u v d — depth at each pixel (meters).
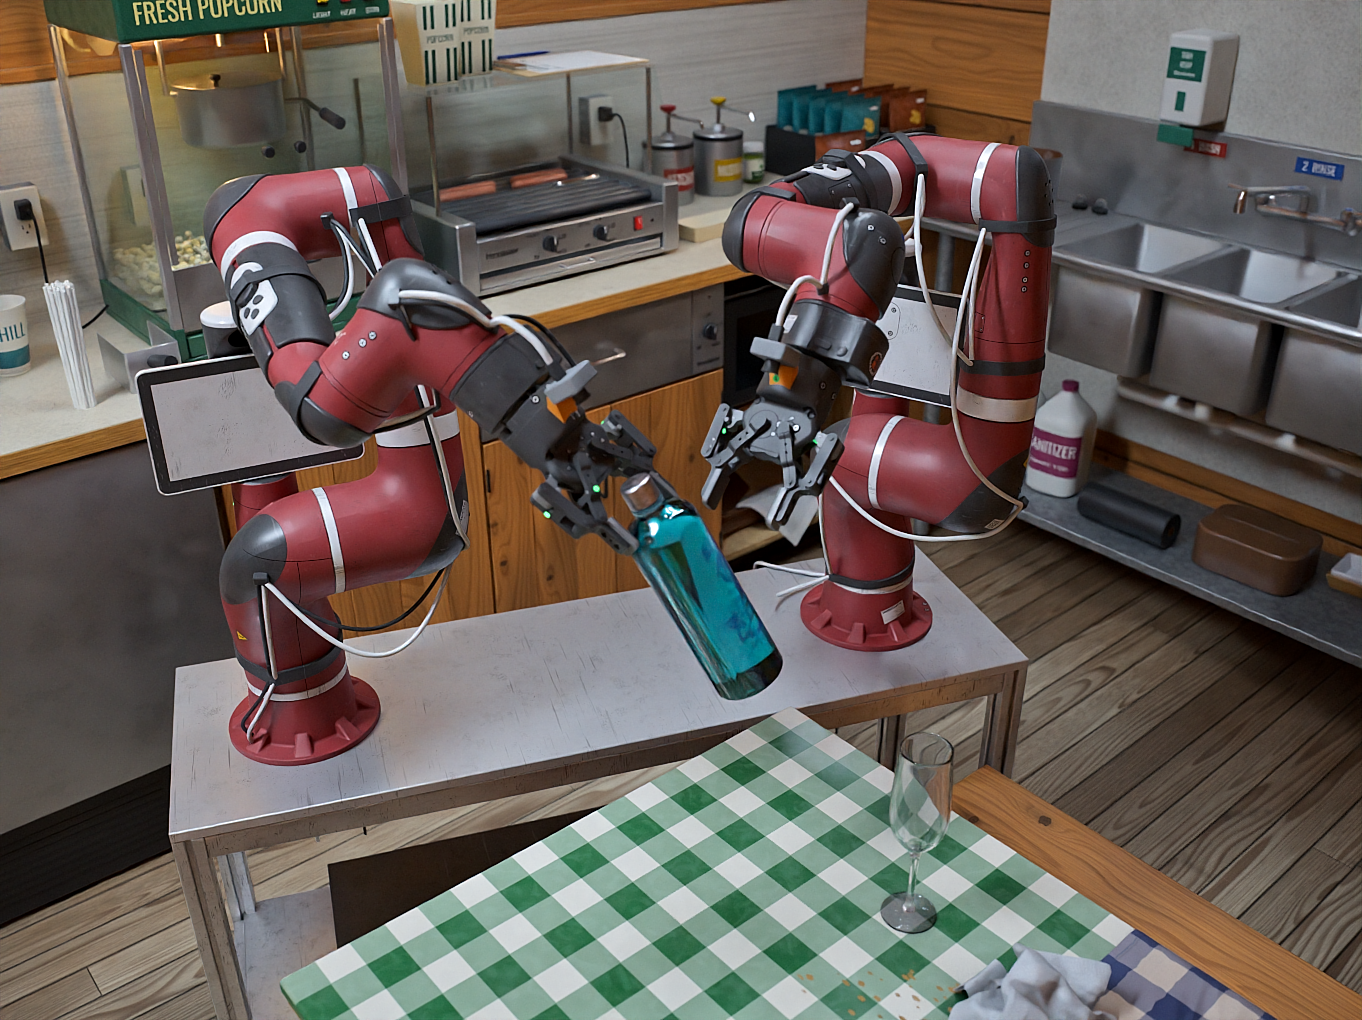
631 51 3.191
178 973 2.178
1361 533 3.004
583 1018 1.198
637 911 1.320
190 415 1.518
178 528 2.197
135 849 2.387
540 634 1.990
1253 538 2.877
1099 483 3.156
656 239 2.838
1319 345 2.514
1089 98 3.200
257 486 1.582
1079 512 3.175
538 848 1.404
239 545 1.544
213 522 2.237
